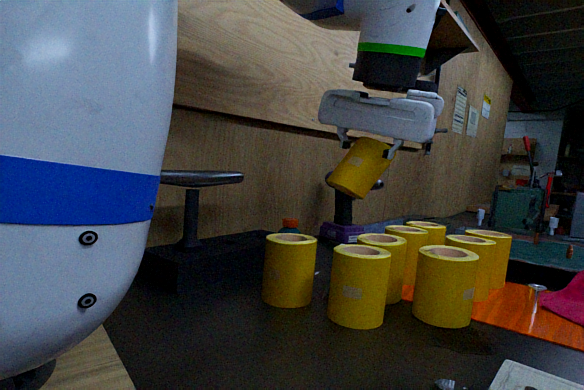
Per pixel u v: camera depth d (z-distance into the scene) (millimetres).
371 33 530
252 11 742
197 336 434
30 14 116
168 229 683
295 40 859
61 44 121
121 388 308
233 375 361
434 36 1341
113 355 357
